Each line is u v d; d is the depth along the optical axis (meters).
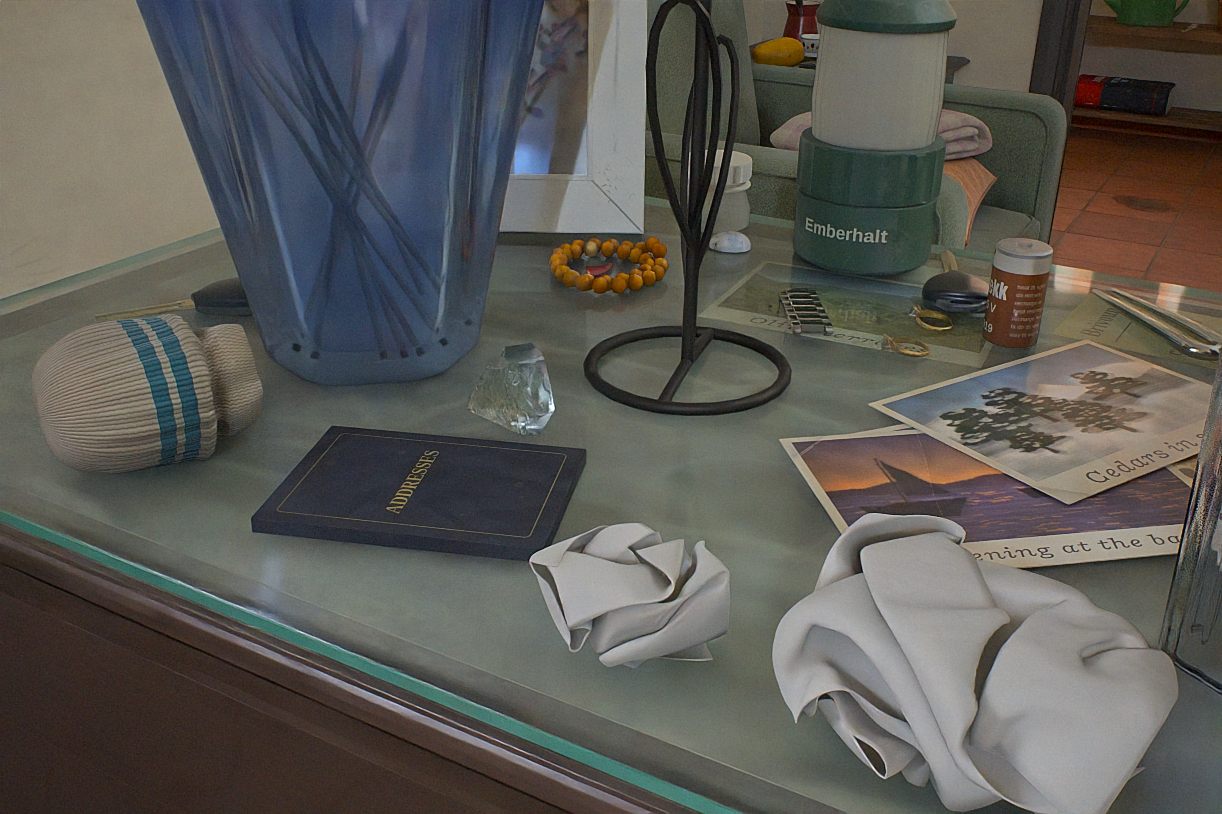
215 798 0.432
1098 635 0.287
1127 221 3.542
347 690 0.368
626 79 0.722
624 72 0.722
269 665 0.384
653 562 0.350
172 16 1.458
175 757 0.436
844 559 0.336
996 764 0.281
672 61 1.945
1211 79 4.418
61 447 0.435
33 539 0.433
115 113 1.419
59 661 0.453
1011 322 0.580
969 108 2.127
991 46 2.722
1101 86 4.376
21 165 1.329
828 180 0.668
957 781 0.287
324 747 0.386
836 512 0.440
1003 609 0.305
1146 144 4.455
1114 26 4.240
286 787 0.406
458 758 0.353
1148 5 4.213
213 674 0.402
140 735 0.443
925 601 0.303
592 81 0.721
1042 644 0.282
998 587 0.307
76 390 0.432
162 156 1.492
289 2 0.455
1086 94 4.403
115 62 1.404
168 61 1.468
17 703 0.483
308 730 0.387
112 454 0.434
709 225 0.526
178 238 1.542
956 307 0.620
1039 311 0.580
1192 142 4.492
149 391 0.434
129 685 0.433
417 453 0.467
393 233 0.569
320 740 0.385
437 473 0.453
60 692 0.461
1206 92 4.442
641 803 0.321
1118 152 4.330
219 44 1.529
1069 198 3.761
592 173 0.729
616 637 0.348
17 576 0.445
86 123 1.388
